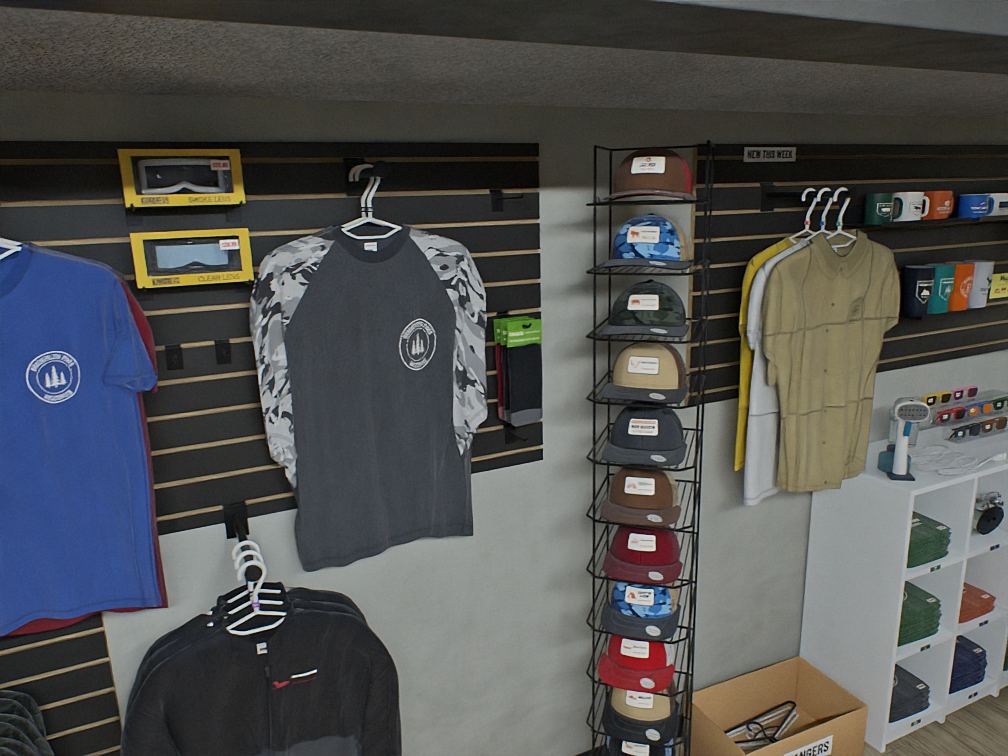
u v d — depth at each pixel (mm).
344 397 1675
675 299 1647
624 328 1601
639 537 1764
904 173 2441
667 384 1650
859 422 2185
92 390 1340
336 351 1646
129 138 1487
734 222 2175
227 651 1477
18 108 1399
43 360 1291
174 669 1443
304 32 1234
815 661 2675
